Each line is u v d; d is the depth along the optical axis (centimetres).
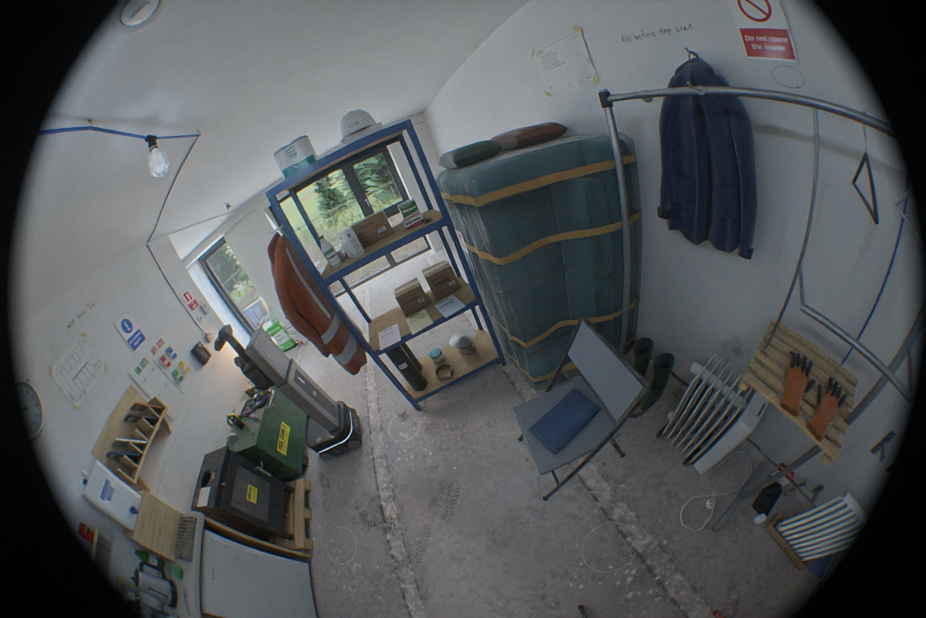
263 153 162.3
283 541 97.1
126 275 80.7
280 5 29.5
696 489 72.7
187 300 153.3
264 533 87.7
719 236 66.1
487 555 89.0
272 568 62.2
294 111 123.7
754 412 48.7
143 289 99.0
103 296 54.2
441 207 129.3
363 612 62.0
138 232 82.1
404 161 367.3
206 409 131.0
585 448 87.7
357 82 131.5
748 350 71.1
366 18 61.5
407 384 197.6
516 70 125.5
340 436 158.7
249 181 209.0
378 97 185.6
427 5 65.9
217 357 172.2
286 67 69.3
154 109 26.9
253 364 125.1
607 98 63.3
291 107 115.0
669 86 50.5
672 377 131.7
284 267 100.3
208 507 62.4
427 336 263.0
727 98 34.3
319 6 40.5
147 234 98.2
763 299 58.6
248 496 92.4
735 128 37.4
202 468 87.8
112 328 59.6
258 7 24.5
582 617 44.9
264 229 328.7
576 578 64.7
